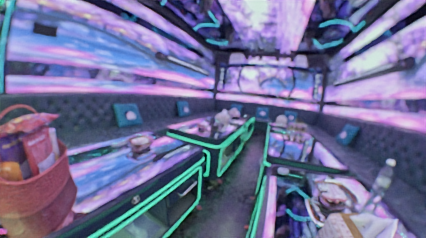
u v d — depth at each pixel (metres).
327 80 3.506
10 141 0.157
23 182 0.152
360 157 1.237
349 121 1.954
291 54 4.038
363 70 1.685
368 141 1.325
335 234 0.208
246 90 4.900
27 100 0.686
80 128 1.292
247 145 2.787
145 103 2.330
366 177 0.786
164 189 0.563
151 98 2.451
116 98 1.780
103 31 1.426
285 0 1.705
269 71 4.453
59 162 0.309
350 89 2.166
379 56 1.223
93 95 1.441
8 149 0.146
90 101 1.404
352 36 1.931
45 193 0.216
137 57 2.114
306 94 4.005
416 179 0.468
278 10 2.028
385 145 0.979
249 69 4.751
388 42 0.985
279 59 3.965
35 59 0.735
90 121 1.421
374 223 0.154
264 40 3.499
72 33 1.047
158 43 2.475
